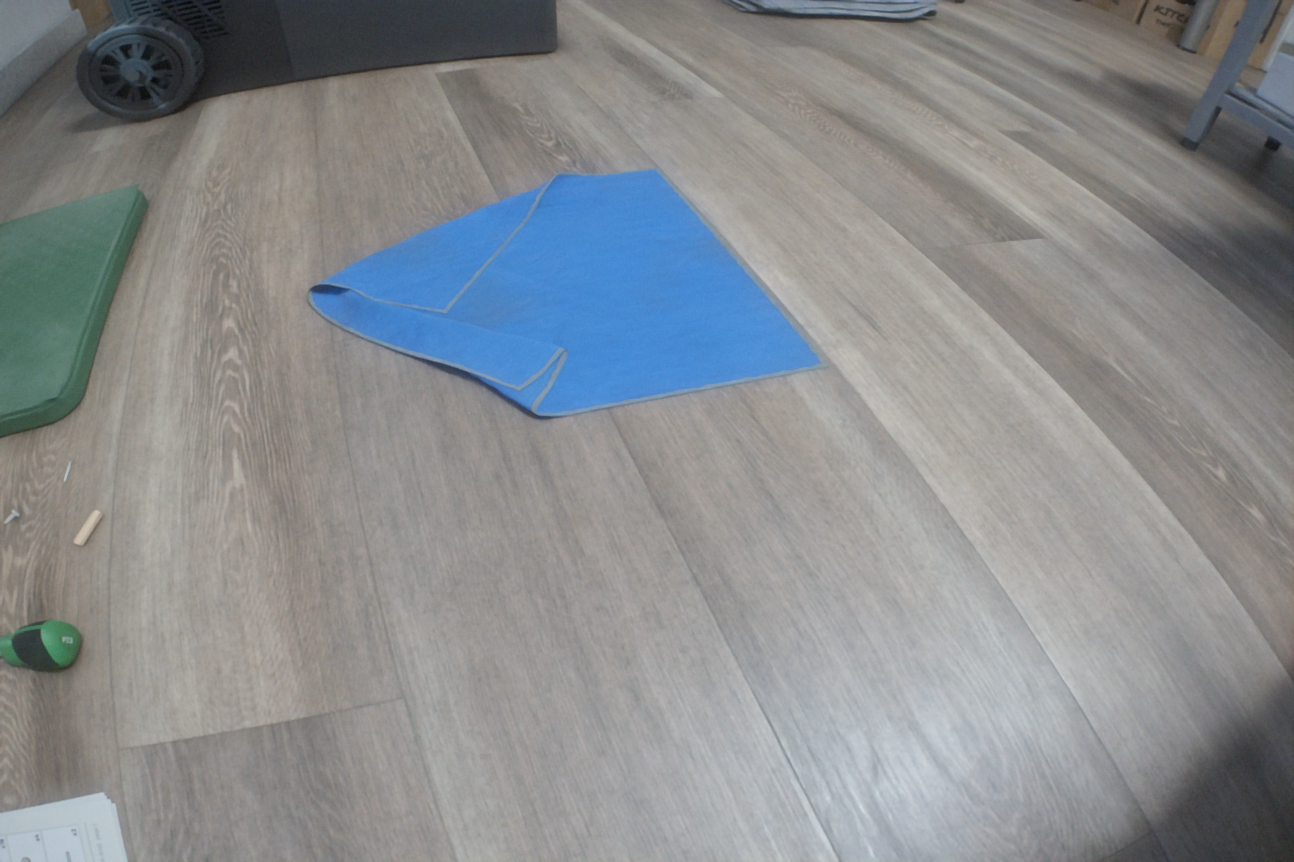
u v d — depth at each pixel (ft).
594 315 1.781
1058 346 1.792
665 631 1.255
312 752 1.080
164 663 1.160
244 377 1.628
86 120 2.850
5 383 1.504
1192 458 1.552
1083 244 2.159
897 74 3.151
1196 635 1.241
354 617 1.248
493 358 1.654
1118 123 3.060
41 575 1.254
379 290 1.828
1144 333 1.862
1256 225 2.465
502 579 1.311
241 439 1.504
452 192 2.178
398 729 1.118
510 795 1.056
